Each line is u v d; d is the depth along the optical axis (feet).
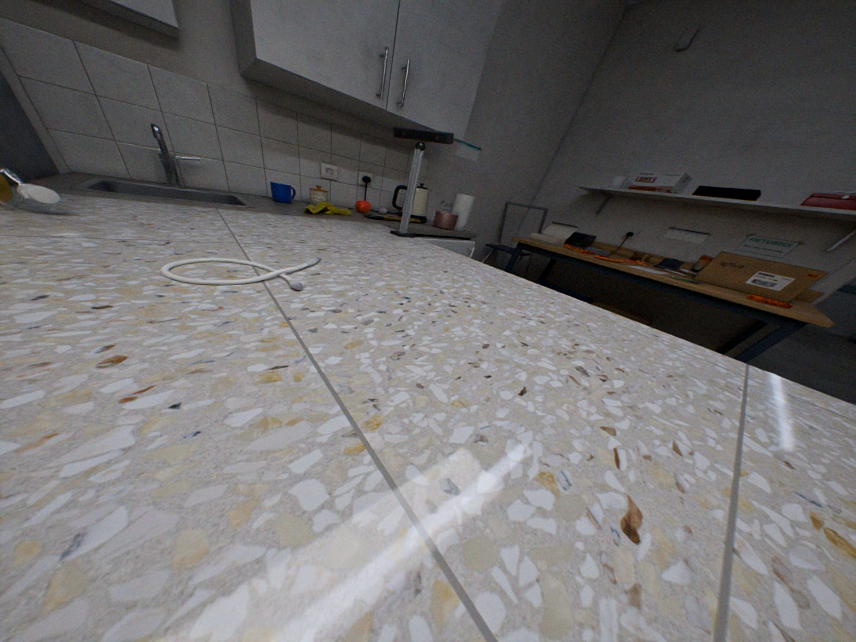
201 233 1.539
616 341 1.161
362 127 4.240
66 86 2.594
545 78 5.496
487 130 5.534
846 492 0.589
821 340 12.139
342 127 4.071
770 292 3.994
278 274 1.135
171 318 0.732
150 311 0.744
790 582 0.401
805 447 0.711
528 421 0.614
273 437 0.466
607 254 5.533
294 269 1.200
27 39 2.347
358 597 0.305
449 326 0.999
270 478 0.404
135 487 0.363
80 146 2.865
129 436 0.424
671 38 5.111
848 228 4.170
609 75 5.933
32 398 0.452
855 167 4.012
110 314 0.700
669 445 0.625
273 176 3.989
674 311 6.019
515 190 7.220
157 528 0.329
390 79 3.268
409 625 0.292
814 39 4.026
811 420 0.845
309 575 0.315
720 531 0.455
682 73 5.108
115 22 2.533
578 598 0.339
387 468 0.451
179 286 0.908
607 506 0.460
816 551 0.453
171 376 0.549
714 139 4.995
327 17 2.646
